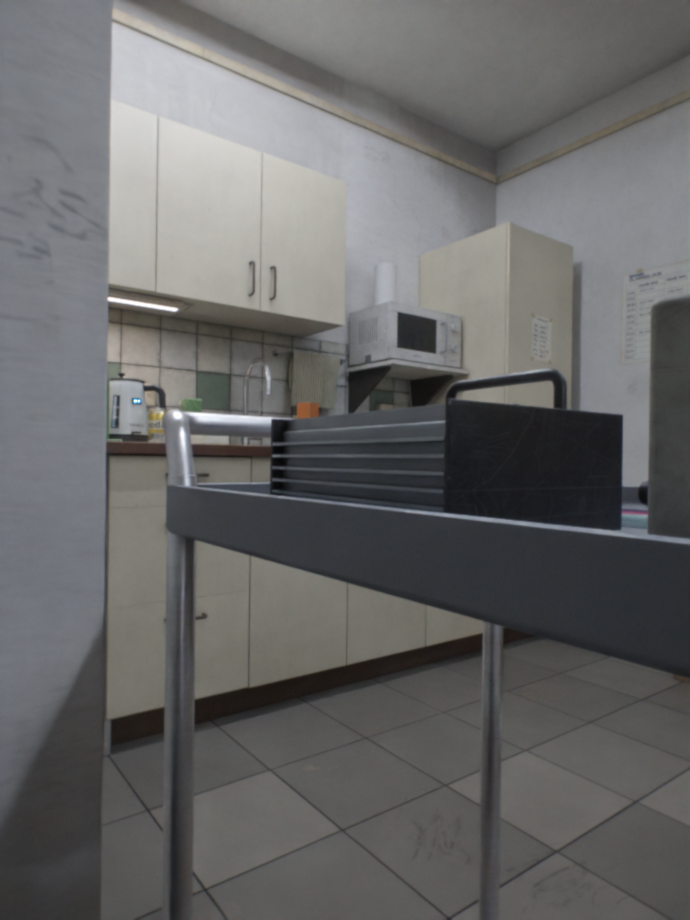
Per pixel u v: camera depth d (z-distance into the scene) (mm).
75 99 457
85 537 464
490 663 758
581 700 2209
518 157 3494
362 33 2635
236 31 2605
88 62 462
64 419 455
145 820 1440
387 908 1166
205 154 2180
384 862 1301
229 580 1958
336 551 318
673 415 251
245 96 2634
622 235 2990
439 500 324
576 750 1822
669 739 1902
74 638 460
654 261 2863
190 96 2486
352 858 1312
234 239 2252
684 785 1630
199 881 1237
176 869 513
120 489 1751
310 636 2146
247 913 1149
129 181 2022
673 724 2013
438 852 1337
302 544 345
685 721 2038
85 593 465
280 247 2368
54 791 453
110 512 1735
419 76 2924
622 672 2511
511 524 229
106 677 1740
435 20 2551
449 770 1694
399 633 2396
